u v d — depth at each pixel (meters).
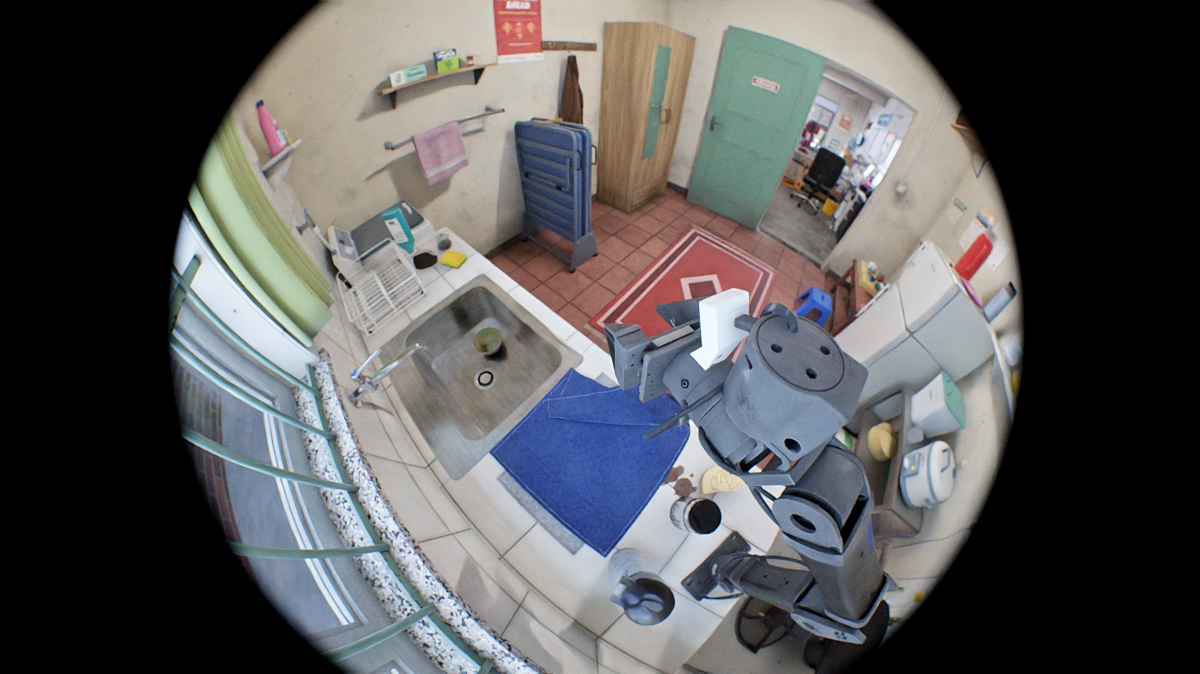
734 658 0.291
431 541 0.320
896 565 0.374
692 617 0.367
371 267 0.962
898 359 0.855
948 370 0.602
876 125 3.252
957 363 0.545
